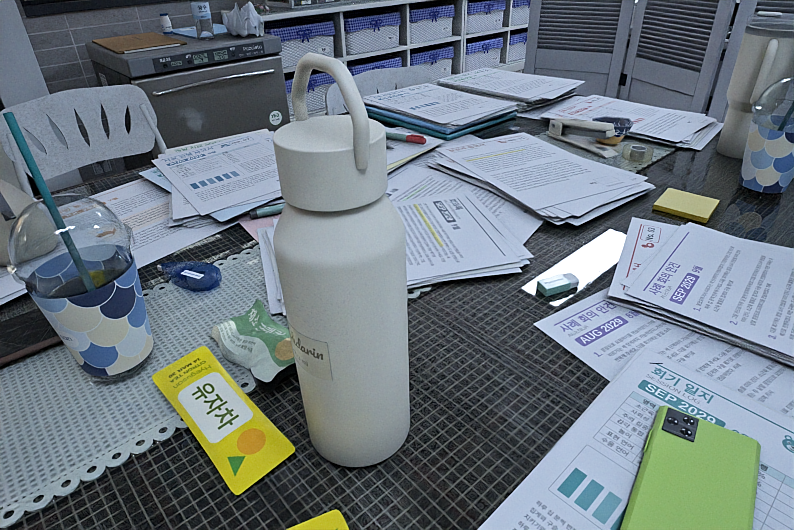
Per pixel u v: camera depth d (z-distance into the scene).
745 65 0.857
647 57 1.923
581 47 2.069
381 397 0.364
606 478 0.377
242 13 1.903
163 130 1.756
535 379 0.484
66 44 1.940
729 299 0.548
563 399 0.462
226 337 0.517
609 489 0.369
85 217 0.790
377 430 0.380
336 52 2.396
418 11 2.580
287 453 0.409
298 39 2.202
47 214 0.784
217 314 0.581
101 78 1.949
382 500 0.383
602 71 2.076
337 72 0.259
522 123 1.149
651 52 1.895
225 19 1.914
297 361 0.362
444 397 0.469
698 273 0.591
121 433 0.439
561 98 1.257
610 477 0.377
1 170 1.669
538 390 0.473
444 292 0.608
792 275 0.583
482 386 0.479
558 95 1.191
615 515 0.352
